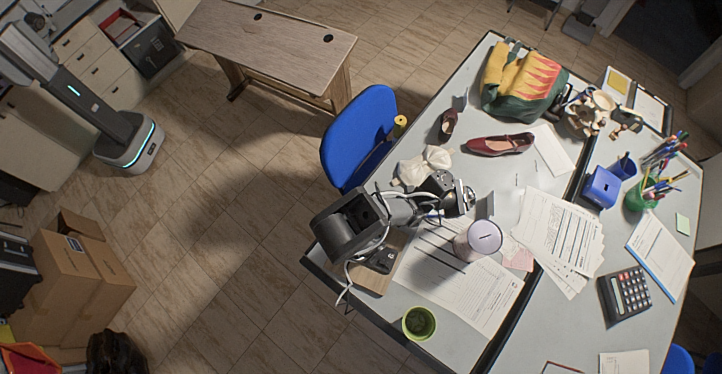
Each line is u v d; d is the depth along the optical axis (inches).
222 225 66.18
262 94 82.25
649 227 31.74
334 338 55.13
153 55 81.19
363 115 38.93
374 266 31.65
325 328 56.01
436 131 39.66
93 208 70.07
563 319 28.71
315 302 58.22
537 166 36.68
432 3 96.83
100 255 57.78
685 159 35.76
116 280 55.40
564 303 29.42
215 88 84.81
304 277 60.45
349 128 37.76
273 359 53.80
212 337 55.81
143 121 68.43
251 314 57.65
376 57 85.88
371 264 31.76
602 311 28.53
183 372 52.72
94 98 53.35
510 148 36.10
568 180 35.59
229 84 85.04
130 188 71.94
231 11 56.19
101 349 47.90
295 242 63.69
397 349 53.68
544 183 35.62
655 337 26.30
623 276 29.13
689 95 74.79
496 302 30.16
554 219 33.42
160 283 60.89
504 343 28.62
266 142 75.09
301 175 70.48
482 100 40.43
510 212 34.33
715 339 45.54
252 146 74.85
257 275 61.02
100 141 67.00
